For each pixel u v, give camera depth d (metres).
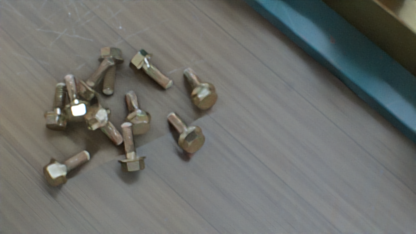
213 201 0.593
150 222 0.587
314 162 0.603
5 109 0.619
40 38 0.640
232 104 0.620
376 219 0.587
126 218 0.588
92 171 0.601
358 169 0.601
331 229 0.585
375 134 0.611
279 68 0.630
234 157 0.605
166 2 0.651
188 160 0.604
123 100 0.621
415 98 0.605
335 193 0.594
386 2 0.581
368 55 0.618
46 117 0.605
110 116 0.616
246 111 0.617
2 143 0.609
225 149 0.607
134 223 0.587
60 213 0.590
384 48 0.615
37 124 0.614
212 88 0.611
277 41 0.638
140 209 0.591
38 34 0.641
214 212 0.590
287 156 0.605
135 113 0.599
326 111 0.617
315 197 0.593
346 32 0.625
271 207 0.591
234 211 0.590
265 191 0.595
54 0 0.652
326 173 0.600
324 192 0.595
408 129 0.599
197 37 0.640
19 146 0.608
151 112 0.617
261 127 0.613
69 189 0.596
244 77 0.627
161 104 0.620
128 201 0.593
